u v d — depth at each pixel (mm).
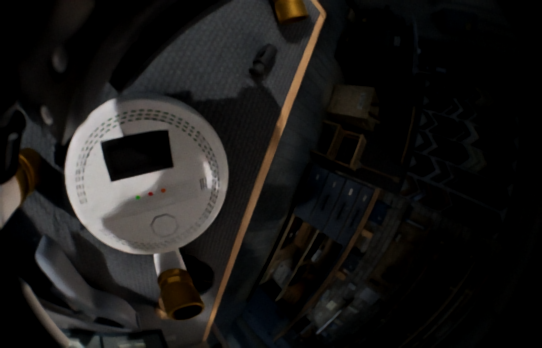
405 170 1498
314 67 1429
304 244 1911
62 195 52
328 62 1543
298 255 2227
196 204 101
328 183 1552
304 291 1711
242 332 1876
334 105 1683
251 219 1523
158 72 85
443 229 1035
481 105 790
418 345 520
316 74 1479
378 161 1754
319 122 1749
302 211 1694
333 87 1728
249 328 1975
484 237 620
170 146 80
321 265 1937
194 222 104
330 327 1526
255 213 1532
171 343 159
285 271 1942
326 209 1509
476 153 850
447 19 683
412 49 959
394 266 1304
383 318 977
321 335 1501
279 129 180
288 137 1498
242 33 113
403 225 1376
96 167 53
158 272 93
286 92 167
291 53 153
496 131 643
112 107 52
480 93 773
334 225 1413
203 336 223
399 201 1486
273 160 1465
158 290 128
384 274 1318
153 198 80
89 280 66
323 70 1529
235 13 101
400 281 1197
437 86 1217
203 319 198
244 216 187
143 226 78
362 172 1880
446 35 927
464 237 818
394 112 1669
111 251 87
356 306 1433
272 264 1885
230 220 172
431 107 1287
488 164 722
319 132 1806
